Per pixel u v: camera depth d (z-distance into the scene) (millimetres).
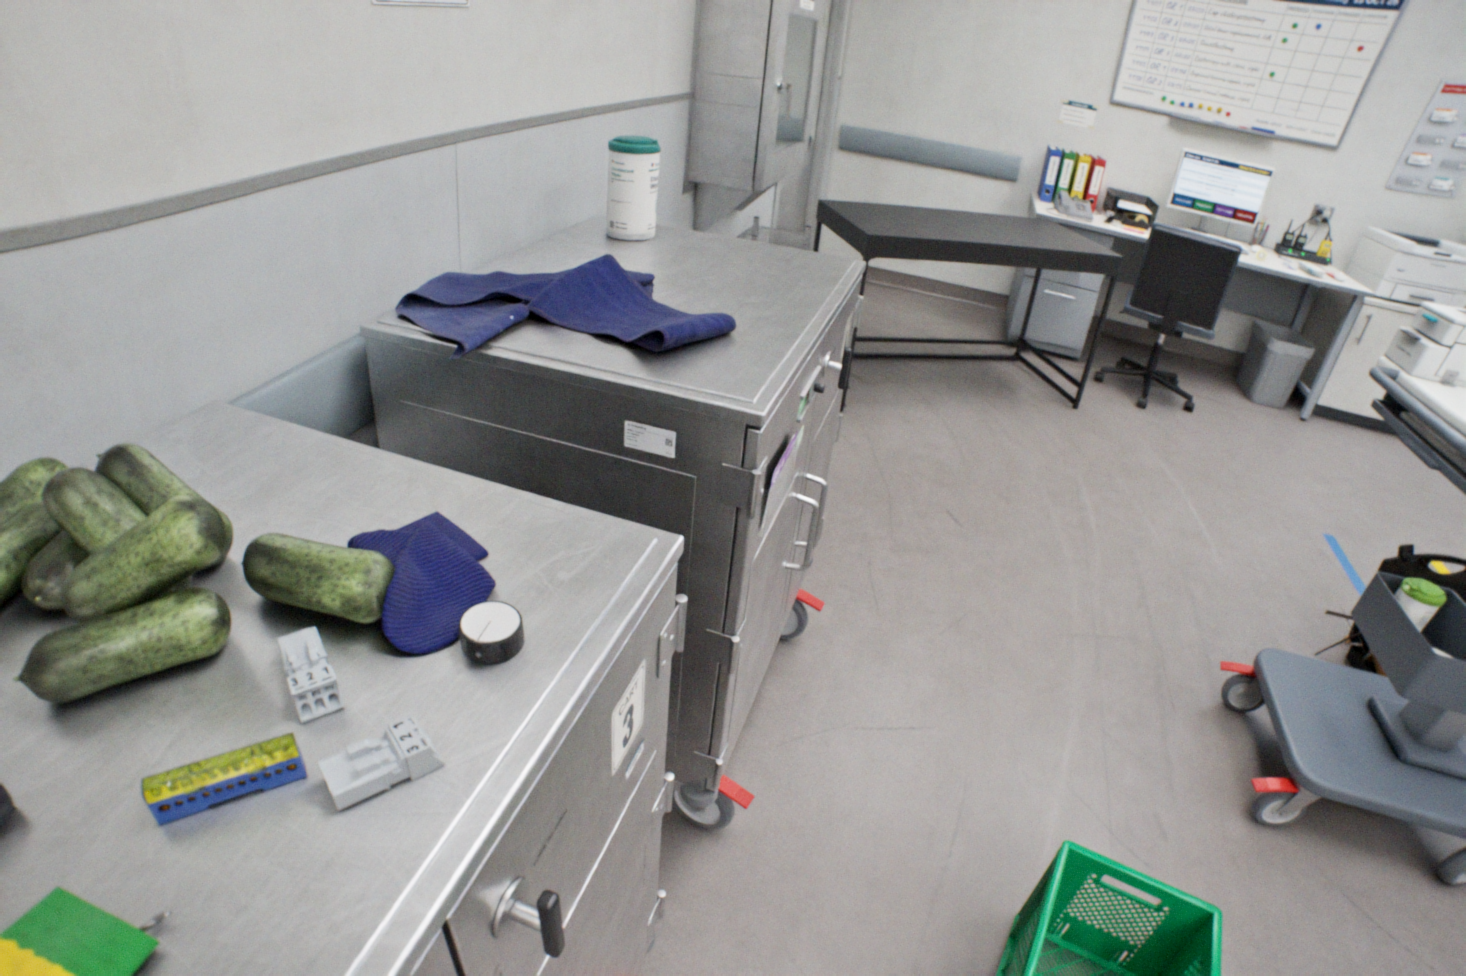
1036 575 2421
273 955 366
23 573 549
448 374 1117
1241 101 3753
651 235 1623
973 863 1527
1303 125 3702
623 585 670
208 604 521
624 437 1065
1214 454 3326
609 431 1072
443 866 432
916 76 4283
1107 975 1308
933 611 2232
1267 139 3804
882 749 1783
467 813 466
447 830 449
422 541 649
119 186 754
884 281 4937
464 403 1133
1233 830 1611
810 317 1288
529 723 535
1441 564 2688
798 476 1404
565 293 1181
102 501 542
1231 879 1501
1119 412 3607
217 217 886
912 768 1740
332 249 1101
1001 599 2303
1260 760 1795
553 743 533
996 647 2117
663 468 1070
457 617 605
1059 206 3873
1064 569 2461
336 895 401
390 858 426
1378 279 3542
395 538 668
